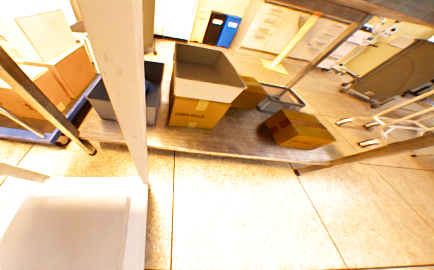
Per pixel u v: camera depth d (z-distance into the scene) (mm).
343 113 1503
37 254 269
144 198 472
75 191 441
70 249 284
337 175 881
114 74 78
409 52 1347
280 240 588
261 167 845
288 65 2432
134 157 215
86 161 717
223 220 618
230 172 793
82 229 311
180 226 581
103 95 650
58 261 268
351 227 660
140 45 73
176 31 2151
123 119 120
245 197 704
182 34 2184
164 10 1915
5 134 590
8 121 635
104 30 58
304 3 573
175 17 1982
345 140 1159
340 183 839
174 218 599
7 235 281
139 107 106
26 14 488
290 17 1867
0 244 269
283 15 1857
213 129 706
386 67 1514
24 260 260
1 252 262
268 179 794
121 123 125
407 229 684
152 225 570
